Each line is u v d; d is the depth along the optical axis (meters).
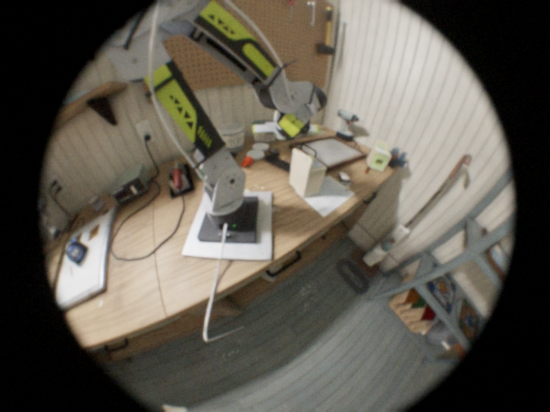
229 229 0.306
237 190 0.263
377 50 0.423
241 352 0.663
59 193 0.226
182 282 0.244
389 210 0.875
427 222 0.635
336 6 0.345
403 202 0.757
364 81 0.609
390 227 0.910
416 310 0.555
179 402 0.318
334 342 0.709
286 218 0.373
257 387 0.500
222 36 0.087
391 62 0.413
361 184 0.494
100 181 0.393
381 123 0.674
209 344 0.672
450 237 0.504
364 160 0.642
